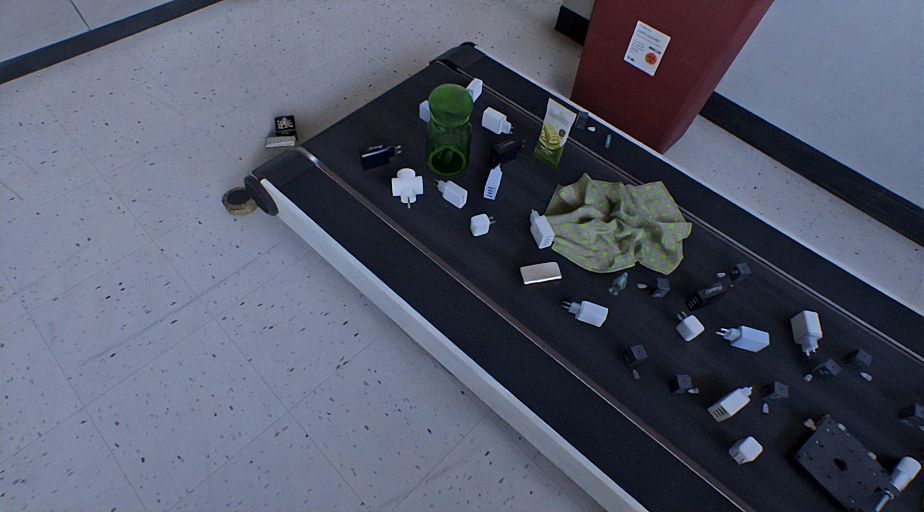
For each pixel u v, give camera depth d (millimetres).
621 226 1136
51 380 1046
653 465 868
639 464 868
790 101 1453
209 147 1448
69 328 1112
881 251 1400
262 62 1680
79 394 1034
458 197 1134
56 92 1533
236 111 1539
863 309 1080
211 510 933
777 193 1500
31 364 1062
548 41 1859
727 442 903
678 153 1568
